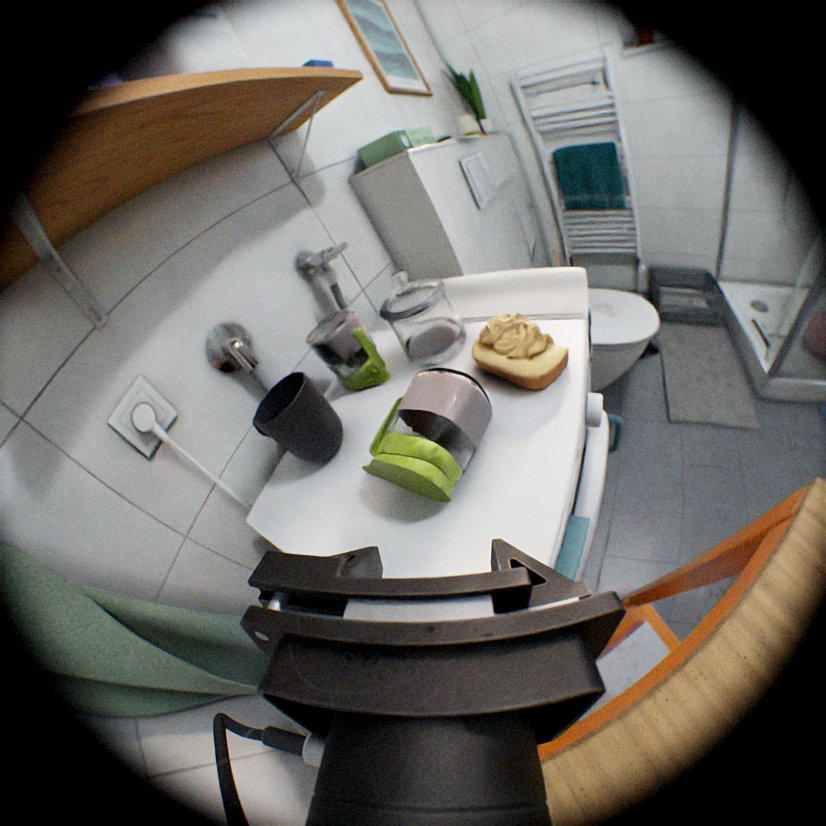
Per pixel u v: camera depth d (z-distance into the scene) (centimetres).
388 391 43.6
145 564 27.9
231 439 42.0
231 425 41.9
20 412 14.5
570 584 8.7
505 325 33.8
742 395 76.6
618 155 89.3
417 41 63.4
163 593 29.5
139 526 28.1
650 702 8.7
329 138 46.6
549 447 27.3
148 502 29.8
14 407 13.9
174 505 33.4
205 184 29.8
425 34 67.0
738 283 94.2
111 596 19.0
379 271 66.9
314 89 25.2
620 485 91.8
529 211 130.2
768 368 64.2
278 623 6.0
